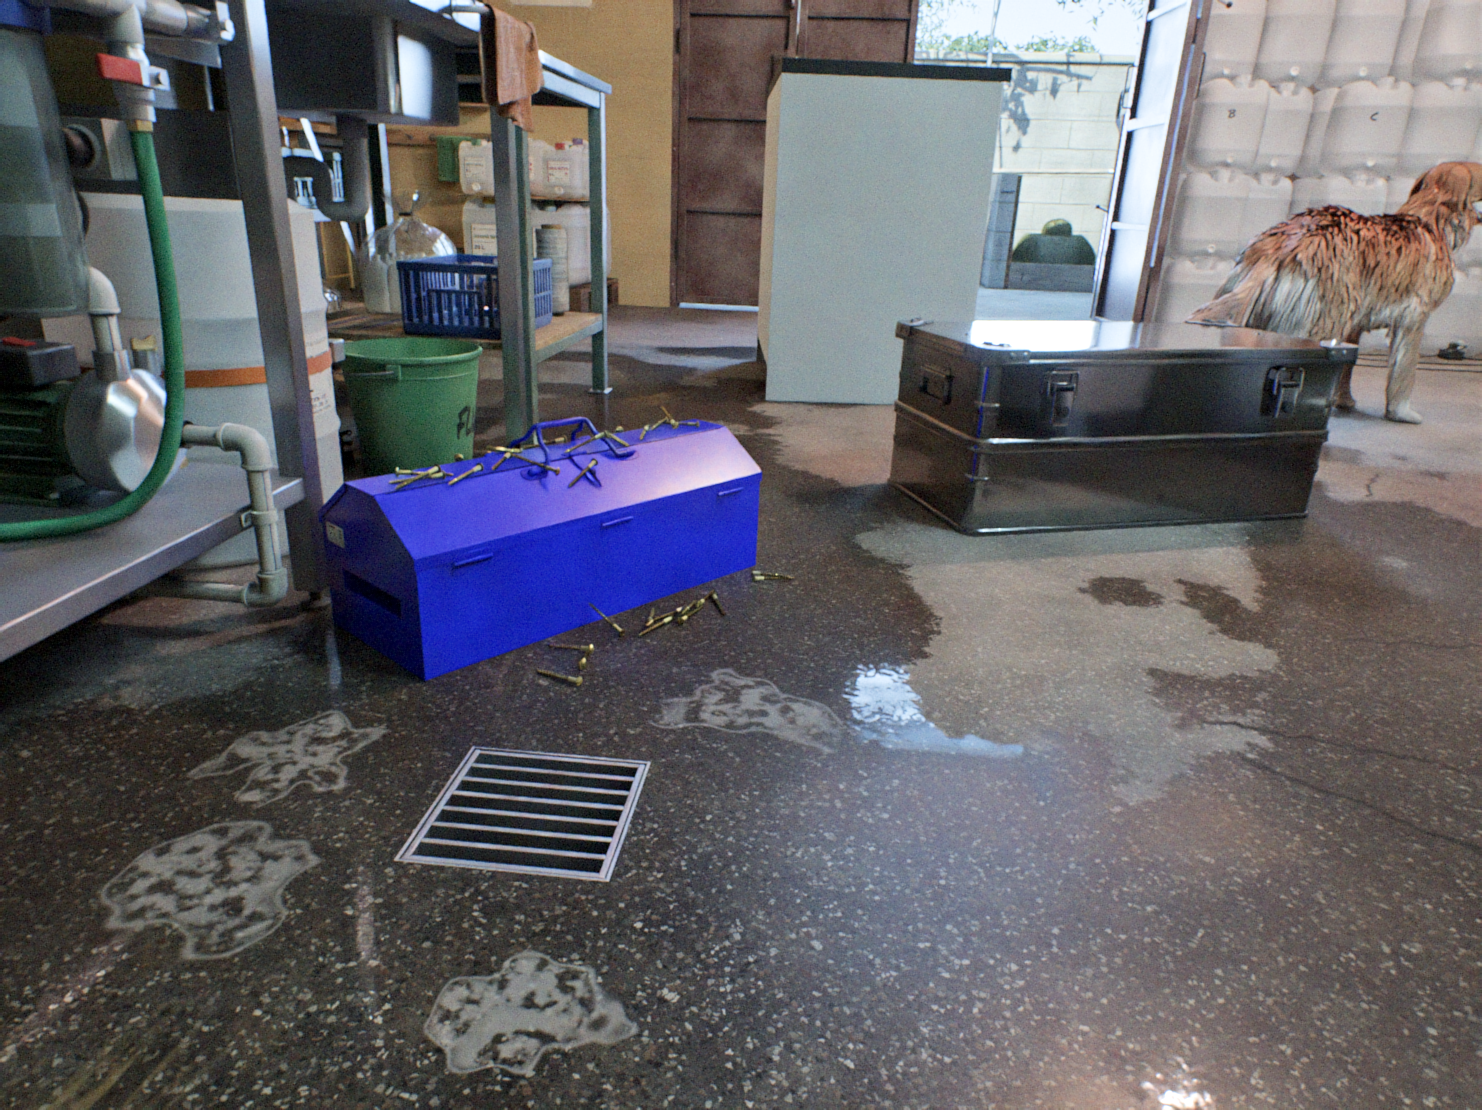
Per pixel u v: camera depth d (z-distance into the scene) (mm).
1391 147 4271
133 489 1186
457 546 1202
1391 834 998
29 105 942
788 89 2701
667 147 5081
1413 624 1519
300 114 1853
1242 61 4446
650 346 3962
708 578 1567
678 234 5254
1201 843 969
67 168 1144
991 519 1837
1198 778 1080
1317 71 4450
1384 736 1186
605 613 1418
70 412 1129
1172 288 4582
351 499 1241
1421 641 1458
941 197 2807
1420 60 4249
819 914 849
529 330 2248
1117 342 1863
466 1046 707
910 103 2720
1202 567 1725
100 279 1117
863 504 2006
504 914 835
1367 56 4394
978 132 2750
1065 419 1776
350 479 2029
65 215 1340
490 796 996
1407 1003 785
